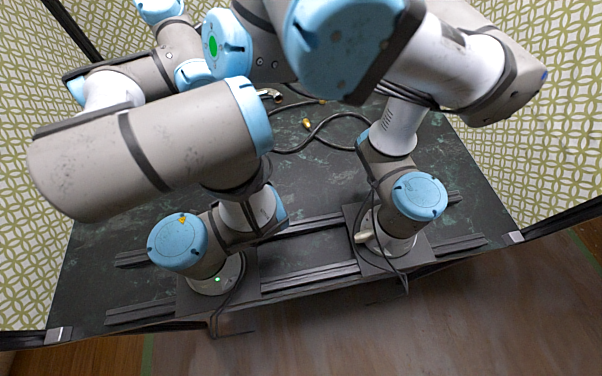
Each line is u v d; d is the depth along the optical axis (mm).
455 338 1259
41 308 522
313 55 118
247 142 206
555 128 514
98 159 170
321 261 592
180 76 330
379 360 1213
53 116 633
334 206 663
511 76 206
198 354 1222
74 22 726
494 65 202
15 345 439
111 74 292
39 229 547
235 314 1309
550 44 497
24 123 555
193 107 188
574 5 450
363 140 499
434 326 1285
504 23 580
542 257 1462
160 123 181
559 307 1331
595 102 445
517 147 601
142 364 1201
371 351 1231
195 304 512
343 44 118
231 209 322
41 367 1195
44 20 657
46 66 639
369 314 1311
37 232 541
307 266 586
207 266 406
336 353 1226
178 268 361
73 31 728
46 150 166
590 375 1187
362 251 567
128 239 617
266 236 404
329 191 685
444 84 199
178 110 186
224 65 223
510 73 203
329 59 123
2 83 523
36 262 528
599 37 425
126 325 525
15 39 569
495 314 1313
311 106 848
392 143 425
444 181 703
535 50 526
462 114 238
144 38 807
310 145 765
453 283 1389
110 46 807
